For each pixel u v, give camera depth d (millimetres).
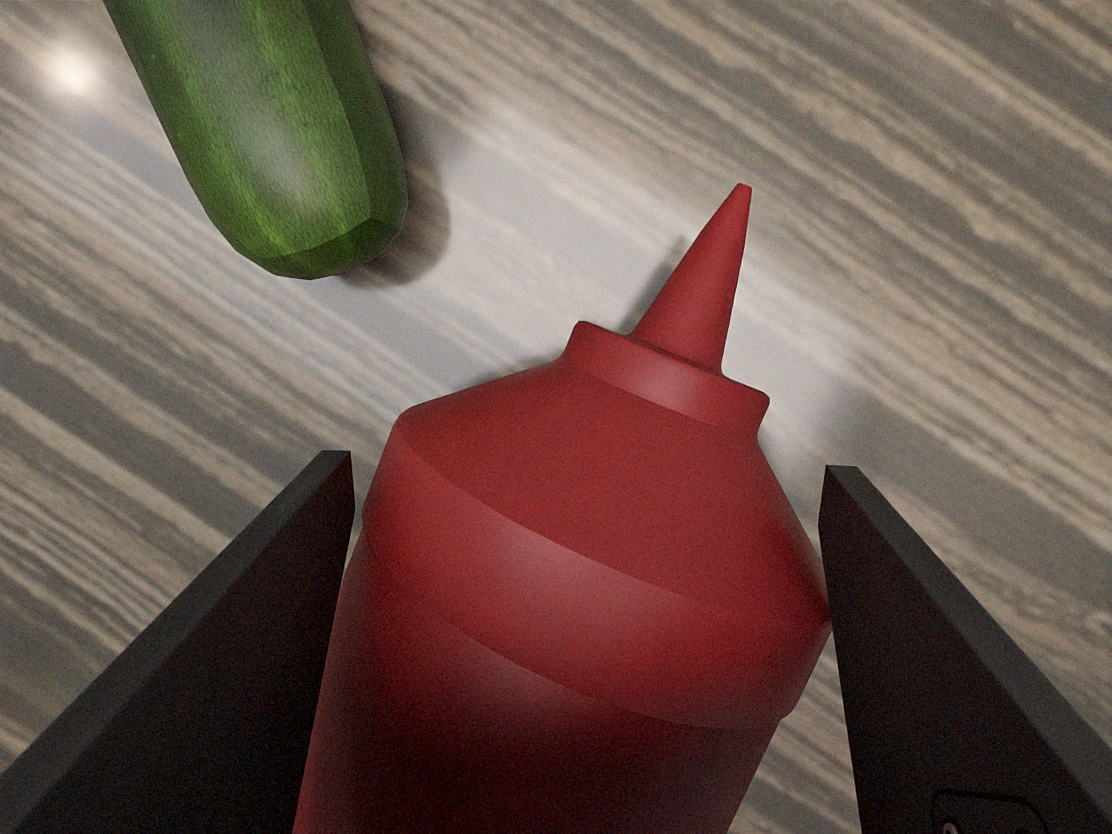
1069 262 155
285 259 129
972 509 162
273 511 90
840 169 155
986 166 153
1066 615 163
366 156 126
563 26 155
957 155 153
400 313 164
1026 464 160
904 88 153
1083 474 159
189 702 67
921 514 162
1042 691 60
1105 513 160
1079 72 150
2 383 170
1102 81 150
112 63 161
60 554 174
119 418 170
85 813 53
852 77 153
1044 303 156
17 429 171
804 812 172
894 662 81
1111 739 166
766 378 161
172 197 163
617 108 156
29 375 170
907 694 78
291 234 125
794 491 163
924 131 153
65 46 161
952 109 153
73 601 176
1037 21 150
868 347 159
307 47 122
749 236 158
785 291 158
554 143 158
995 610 164
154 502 172
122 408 169
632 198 158
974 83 152
